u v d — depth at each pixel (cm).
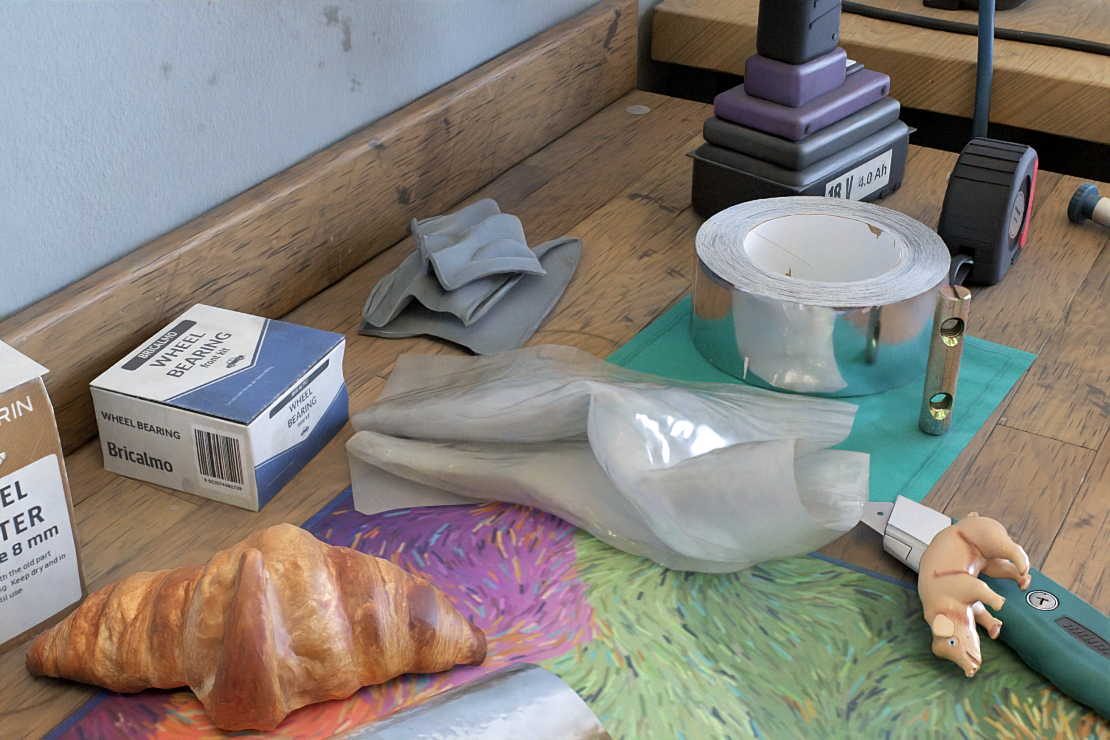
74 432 66.2
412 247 84.9
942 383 66.4
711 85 109.6
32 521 54.1
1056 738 51.4
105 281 66.0
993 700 53.0
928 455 66.5
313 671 50.4
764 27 82.5
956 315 64.6
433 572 59.2
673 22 107.1
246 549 51.8
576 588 58.4
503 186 92.3
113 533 61.7
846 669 54.4
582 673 54.2
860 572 59.3
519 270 76.4
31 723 52.3
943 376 66.2
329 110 79.8
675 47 107.9
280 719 50.8
